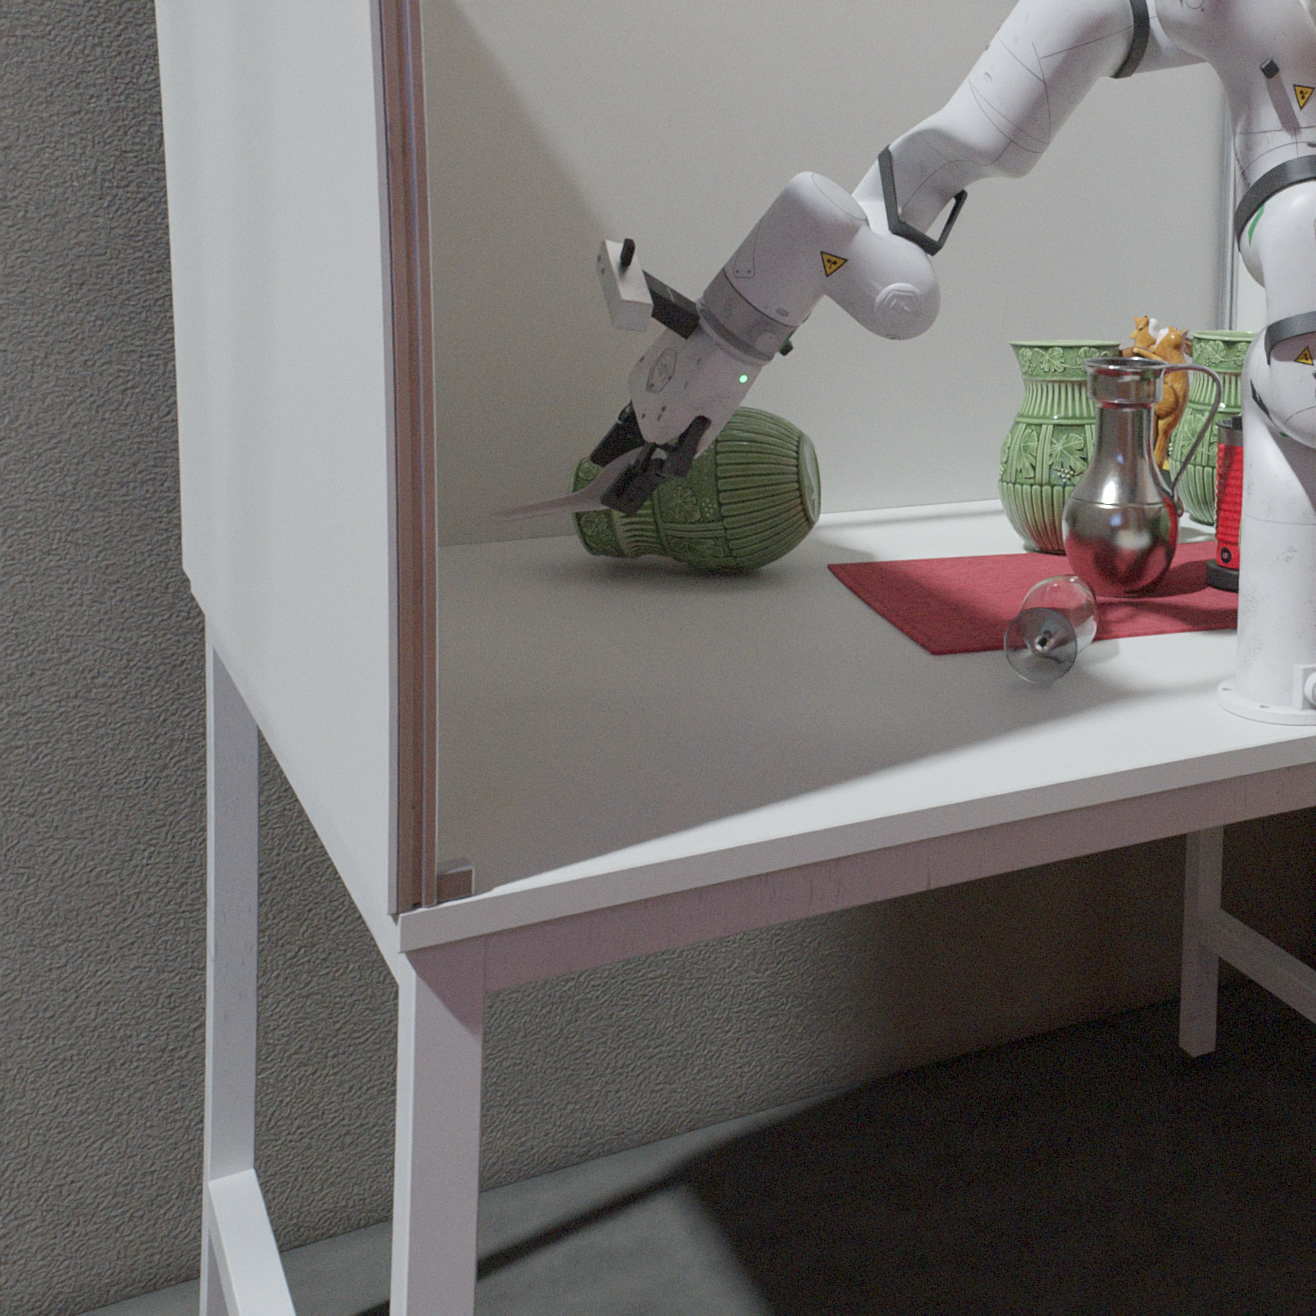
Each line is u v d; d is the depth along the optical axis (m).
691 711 1.466
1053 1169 2.386
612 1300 2.125
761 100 2.151
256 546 1.474
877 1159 2.400
